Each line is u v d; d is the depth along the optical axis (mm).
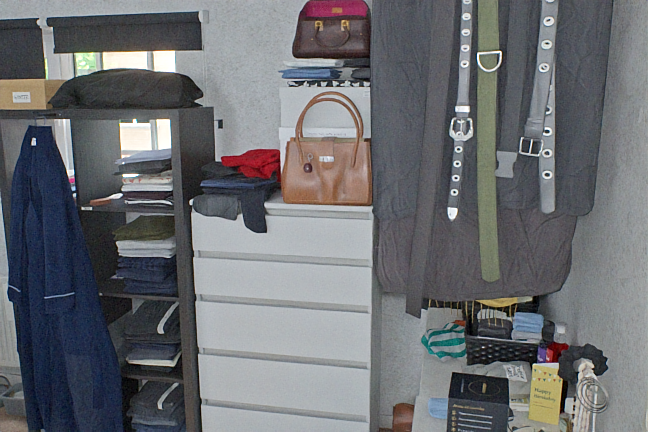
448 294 1371
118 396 2421
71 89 2406
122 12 2677
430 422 1525
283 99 2317
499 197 1272
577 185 1234
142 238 2382
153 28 2639
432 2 1220
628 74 1236
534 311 2041
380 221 1362
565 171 1243
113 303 2661
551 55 1125
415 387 2760
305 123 2318
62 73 2909
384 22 1246
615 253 1286
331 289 2302
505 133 1176
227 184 2341
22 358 2435
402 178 1297
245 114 2659
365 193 2194
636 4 1193
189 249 2370
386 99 1272
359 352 2332
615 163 1313
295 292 2334
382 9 1239
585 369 1228
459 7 1210
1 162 2416
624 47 1270
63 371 2431
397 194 1306
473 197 1285
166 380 2469
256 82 2621
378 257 1379
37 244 2299
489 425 1334
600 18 1165
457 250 1347
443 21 1152
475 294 1358
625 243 1217
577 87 1203
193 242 2377
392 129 1281
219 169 2385
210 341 2451
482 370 1692
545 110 1148
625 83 1256
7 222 2467
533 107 1156
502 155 1183
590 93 1195
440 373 1790
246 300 2426
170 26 2622
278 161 2403
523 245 1323
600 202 1429
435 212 1245
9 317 2953
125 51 2683
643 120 1131
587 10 1167
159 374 2502
